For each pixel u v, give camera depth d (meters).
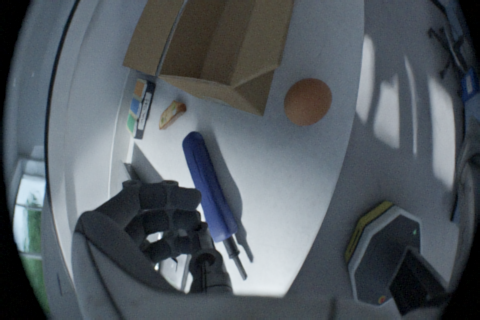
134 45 0.172
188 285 0.240
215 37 0.252
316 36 0.175
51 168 0.157
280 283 0.167
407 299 0.190
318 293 0.802
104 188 0.355
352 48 0.151
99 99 0.291
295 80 0.185
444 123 0.390
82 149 0.266
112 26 0.254
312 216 0.161
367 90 0.800
